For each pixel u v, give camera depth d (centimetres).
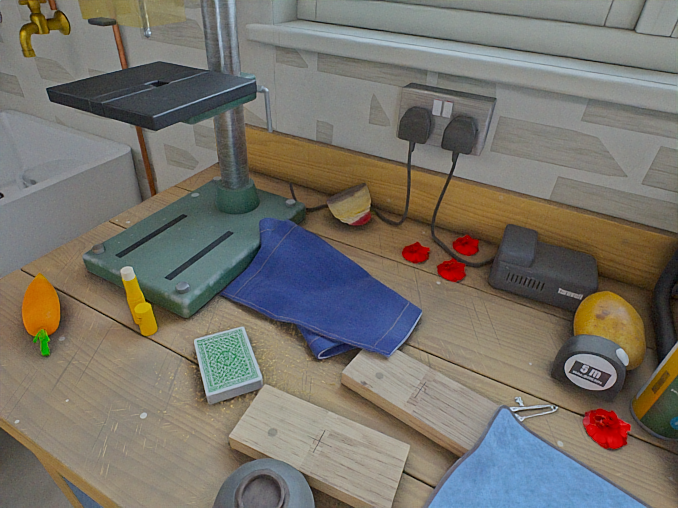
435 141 70.1
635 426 47.7
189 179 90.8
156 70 58.3
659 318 59.6
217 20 57.2
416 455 43.9
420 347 55.8
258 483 36.1
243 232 69.4
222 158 69.6
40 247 97.9
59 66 112.3
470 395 47.8
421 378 49.4
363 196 75.1
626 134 60.4
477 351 55.7
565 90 58.2
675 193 61.2
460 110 65.7
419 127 67.7
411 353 55.0
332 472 40.1
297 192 88.3
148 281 58.6
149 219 71.2
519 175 70.6
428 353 55.4
